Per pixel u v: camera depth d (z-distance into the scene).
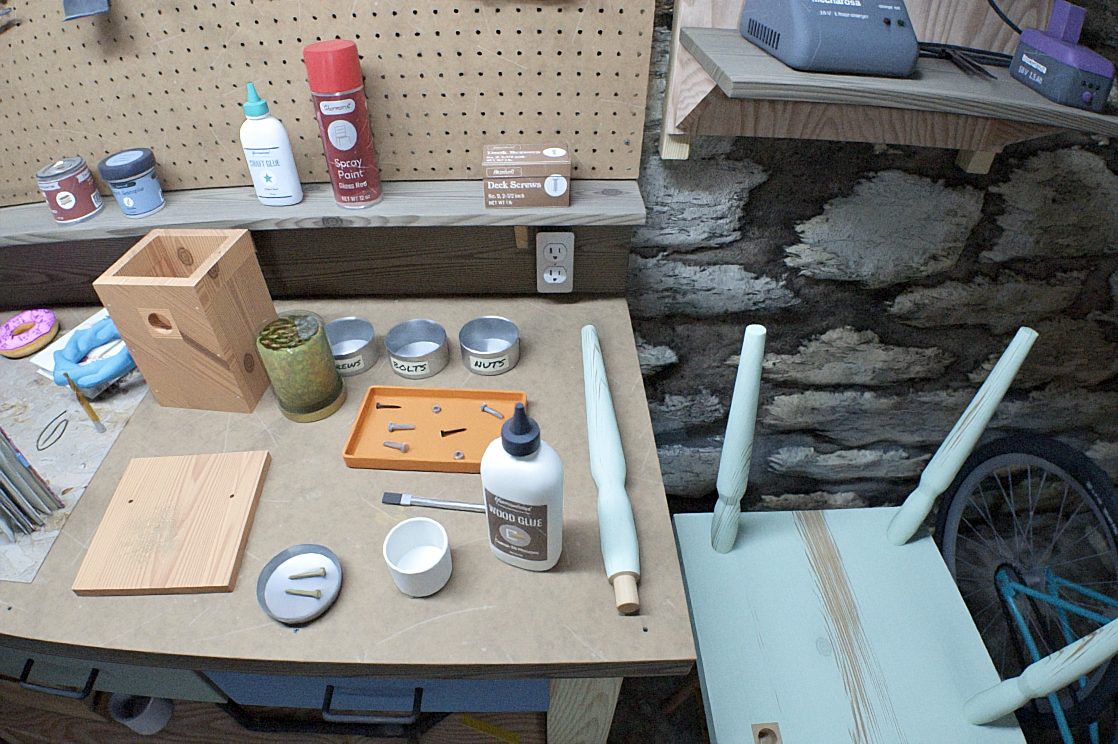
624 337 0.878
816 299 1.061
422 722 1.043
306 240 0.887
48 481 0.657
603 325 0.900
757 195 0.930
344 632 0.538
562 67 0.727
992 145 0.792
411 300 0.946
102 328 0.801
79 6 0.601
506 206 0.762
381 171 0.818
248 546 0.605
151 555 0.576
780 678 0.739
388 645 0.530
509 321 0.835
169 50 0.686
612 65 0.727
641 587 0.577
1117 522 0.859
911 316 1.082
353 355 0.787
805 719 0.699
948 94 0.520
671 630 0.544
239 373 0.719
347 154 0.712
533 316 0.916
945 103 0.524
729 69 0.539
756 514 0.934
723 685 0.734
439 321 0.904
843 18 0.524
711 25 0.698
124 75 0.701
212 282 0.650
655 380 1.203
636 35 0.702
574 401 0.774
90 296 0.938
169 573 0.561
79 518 0.621
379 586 0.575
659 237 0.963
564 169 0.733
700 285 1.022
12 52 0.656
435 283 0.945
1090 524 1.627
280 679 0.606
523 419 0.471
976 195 0.916
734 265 1.025
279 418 0.746
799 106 0.766
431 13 0.679
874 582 0.840
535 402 0.772
